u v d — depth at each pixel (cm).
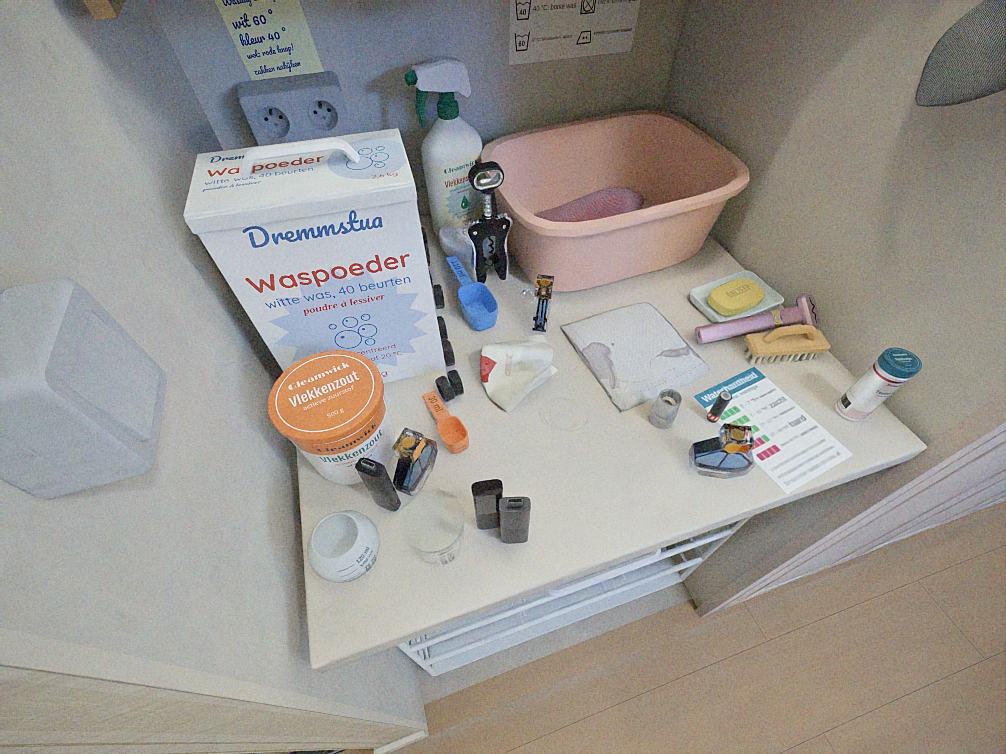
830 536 76.3
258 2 58.5
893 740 108.5
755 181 70.6
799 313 63.7
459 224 79.1
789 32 59.8
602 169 84.6
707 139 73.5
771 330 66.9
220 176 42.7
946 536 136.4
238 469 43.9
